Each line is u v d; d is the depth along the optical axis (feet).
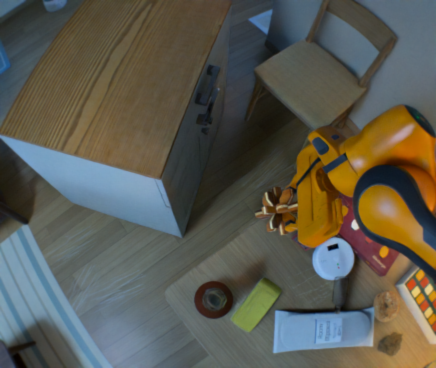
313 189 1.889
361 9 3.944
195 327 2.638
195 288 2.757
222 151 5.798
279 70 4.684
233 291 2.763
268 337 2.631
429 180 1.306
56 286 4.806
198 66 3.272
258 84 4.954
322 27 5.036
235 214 5.417
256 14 7.124
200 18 3.545
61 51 3.328
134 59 3.285
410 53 3.859
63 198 5.358
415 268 2.764
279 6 5.545
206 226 5.326
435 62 3.567
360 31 4.255
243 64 6.518
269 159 5.788
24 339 4.417
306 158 2.059
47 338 4.477
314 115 4.443
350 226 2.897
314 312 2.719
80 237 5.142
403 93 4.442
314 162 1.906
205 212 5.406
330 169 1.667
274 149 5.861
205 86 3.715
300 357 2.571
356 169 1.565
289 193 2.107
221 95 5.233
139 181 3.089
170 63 3.275
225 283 2.784
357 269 2.866
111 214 5.171
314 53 4.860
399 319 2.697
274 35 6.277
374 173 1.252
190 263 5.106
